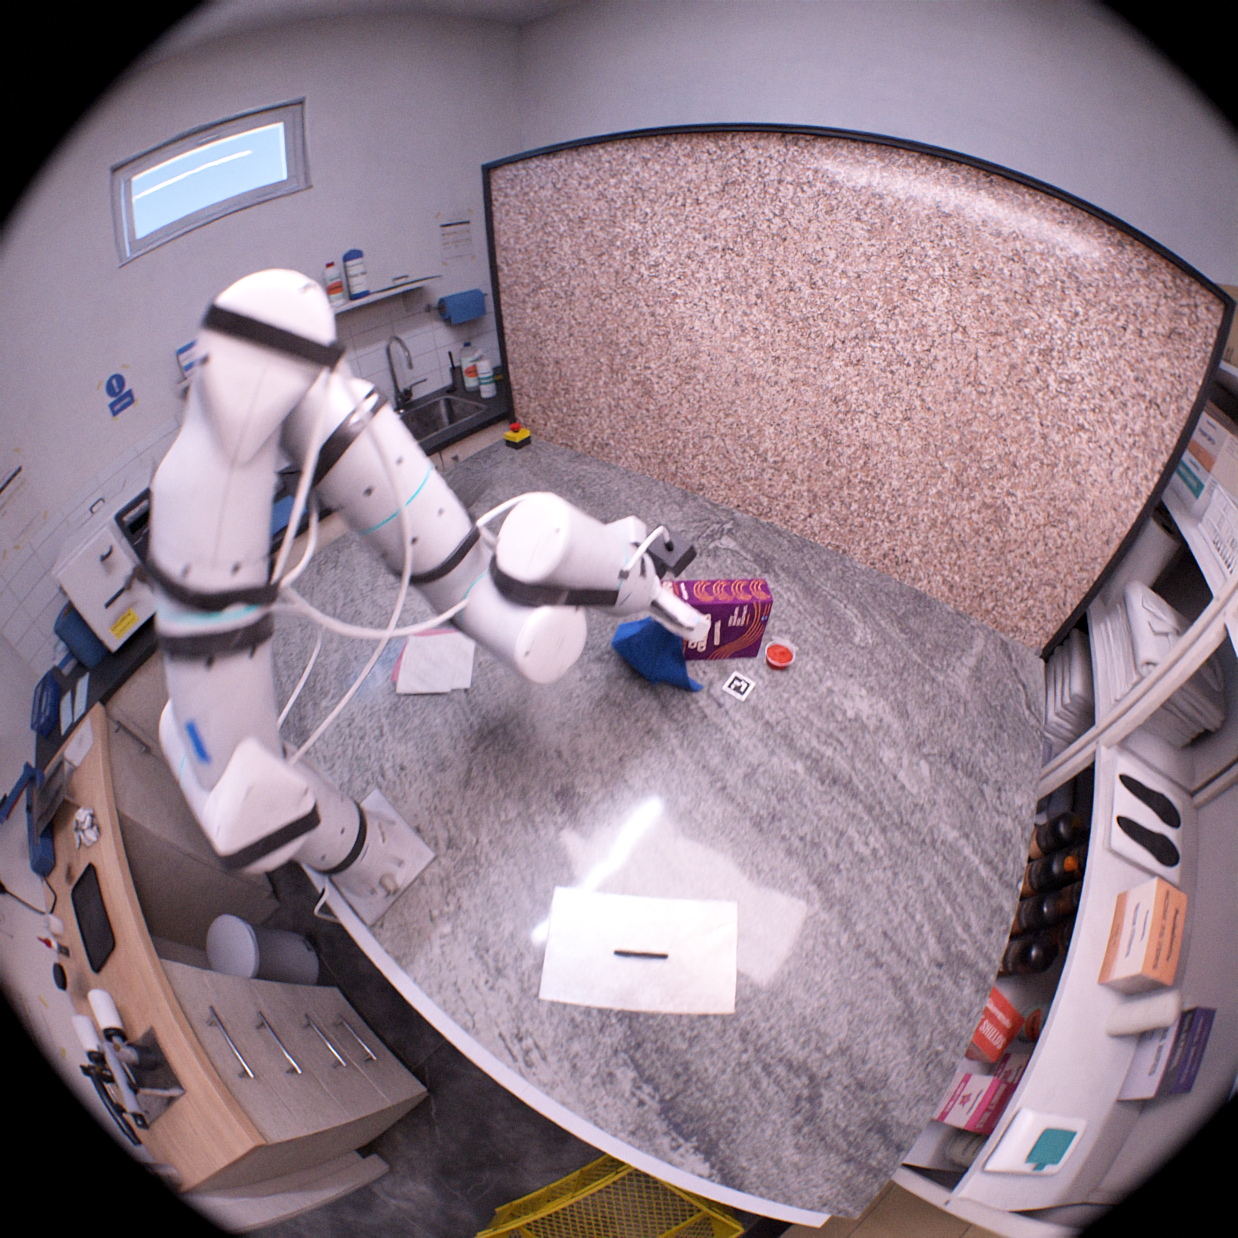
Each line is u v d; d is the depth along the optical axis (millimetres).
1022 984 577
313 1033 572
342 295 1176
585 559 456
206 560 205
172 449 176
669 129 628
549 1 636
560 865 622
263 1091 267
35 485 448
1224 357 324
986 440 742
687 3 594
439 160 1172
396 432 351
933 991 449
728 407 1074
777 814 684
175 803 805
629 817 681
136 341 639
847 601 1024
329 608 974
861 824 664
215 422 179
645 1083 391
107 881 337
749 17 583
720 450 1172
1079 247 377
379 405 326
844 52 576
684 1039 441
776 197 661
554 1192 524
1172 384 387
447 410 1838
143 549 738
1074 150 405
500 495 1305
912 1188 187
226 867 233
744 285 840
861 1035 420
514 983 488
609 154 740
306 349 200
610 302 1048
